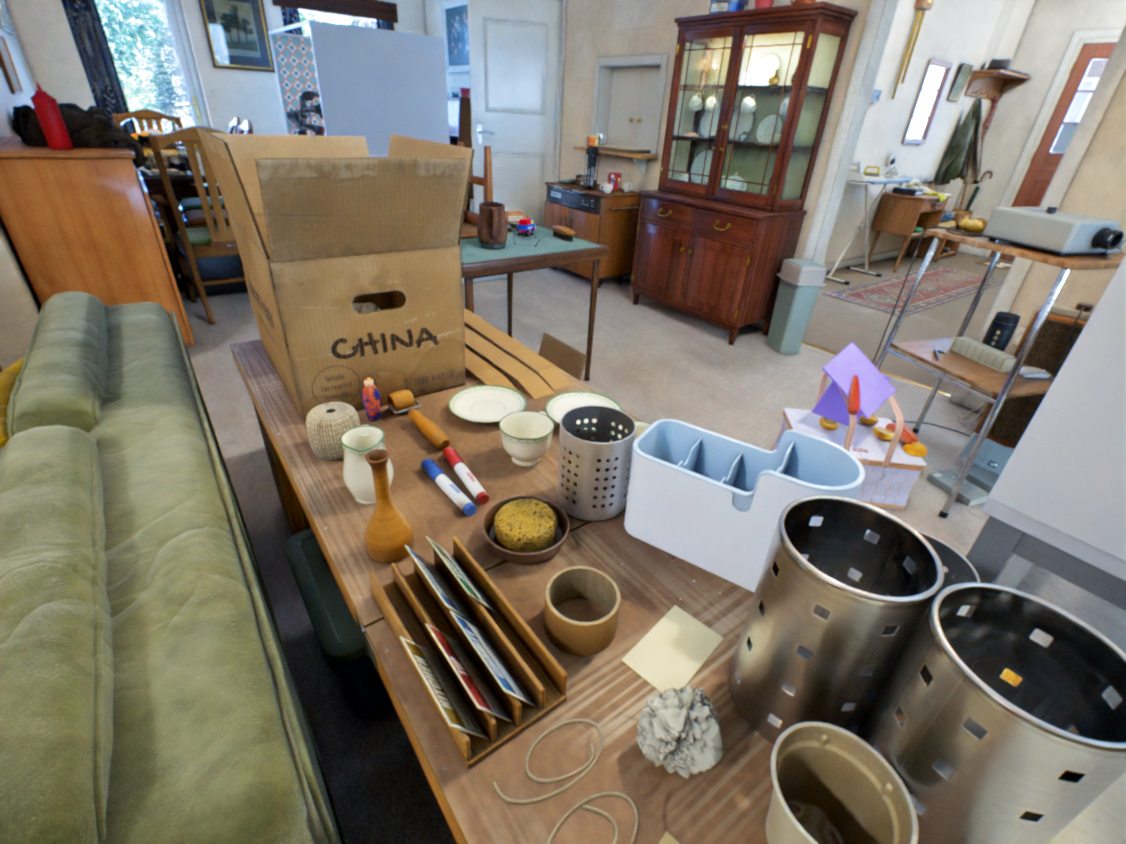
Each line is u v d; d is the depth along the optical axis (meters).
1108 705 0.350
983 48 5.123
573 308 3.805
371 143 4.633
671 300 3.615
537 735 0.474
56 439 0.646
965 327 2.201
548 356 2.216
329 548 0.657
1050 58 5.337
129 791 0.368
